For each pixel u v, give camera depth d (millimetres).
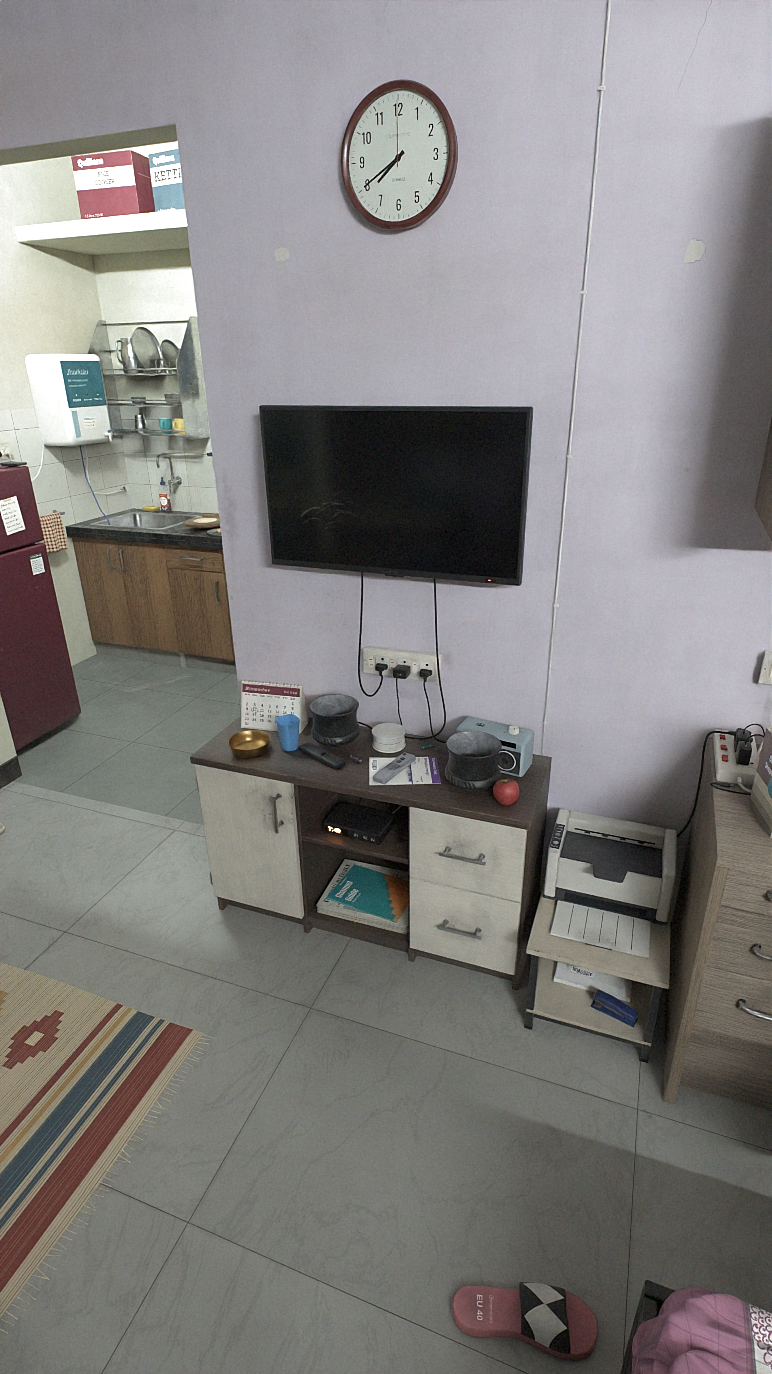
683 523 1747
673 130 1460
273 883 2253
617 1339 1343
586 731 2055
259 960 2215
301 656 2302
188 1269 1457
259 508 2142
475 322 1732
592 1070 1855
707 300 1553
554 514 1846
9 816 2950
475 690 2129
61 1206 1566
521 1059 1887
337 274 1800
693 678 1888
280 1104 1781
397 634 2147
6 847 2758
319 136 1692
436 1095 1797
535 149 1554
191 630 4243
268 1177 1620
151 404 4162
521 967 2100
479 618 2033
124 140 1916
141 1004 2067
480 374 1775
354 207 1726
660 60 1425
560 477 1805
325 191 1734
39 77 1867
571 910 1955
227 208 1831
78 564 4349
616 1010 1899
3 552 3185
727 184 1464
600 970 1791
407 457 1792
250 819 2176
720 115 1426
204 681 4198
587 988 1997
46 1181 1615
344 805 2239
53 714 3554
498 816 1836
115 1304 1404
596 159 1518
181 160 1824
